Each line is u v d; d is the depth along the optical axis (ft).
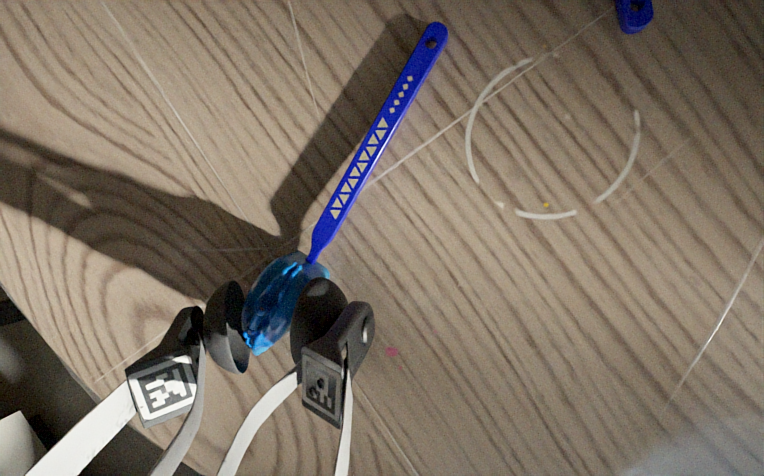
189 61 0.600
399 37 0.530
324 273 0.575
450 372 0.578
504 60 0.506
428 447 0.602
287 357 0.632
